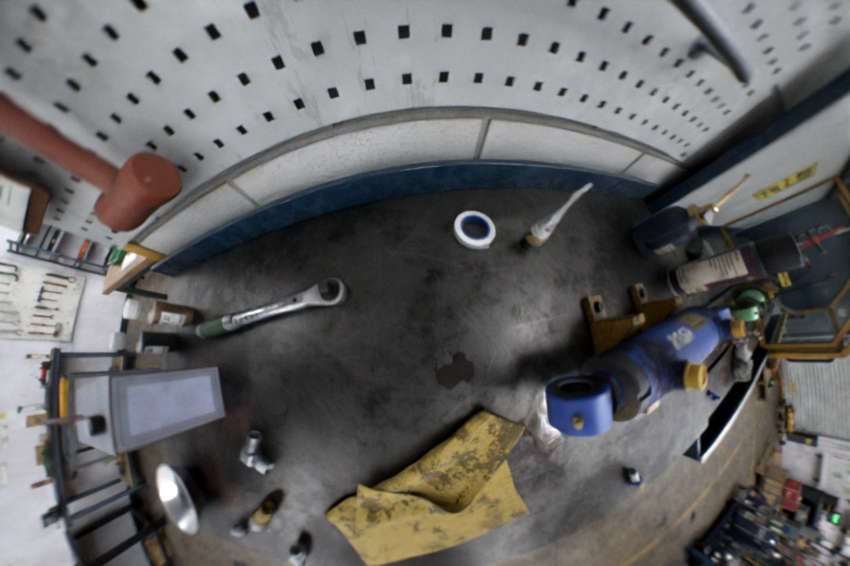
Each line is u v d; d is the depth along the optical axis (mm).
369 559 123
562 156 214
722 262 106
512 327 198
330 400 183
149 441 69
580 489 139
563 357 187
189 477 125
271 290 217
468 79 107
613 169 224
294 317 207
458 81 109
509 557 118
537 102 123
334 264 222
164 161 70
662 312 152
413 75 102
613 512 644
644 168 203
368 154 197
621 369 102
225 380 186
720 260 109
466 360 191
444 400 182
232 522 124
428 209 238
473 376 187
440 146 202
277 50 57
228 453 158
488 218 220
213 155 108
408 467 156
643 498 627
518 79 103
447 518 142
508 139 192
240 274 226
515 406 176
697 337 89
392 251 224
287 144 152
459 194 244
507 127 173
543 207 239
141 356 1037
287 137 129
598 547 556
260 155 148
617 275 210
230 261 233
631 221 237
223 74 54
